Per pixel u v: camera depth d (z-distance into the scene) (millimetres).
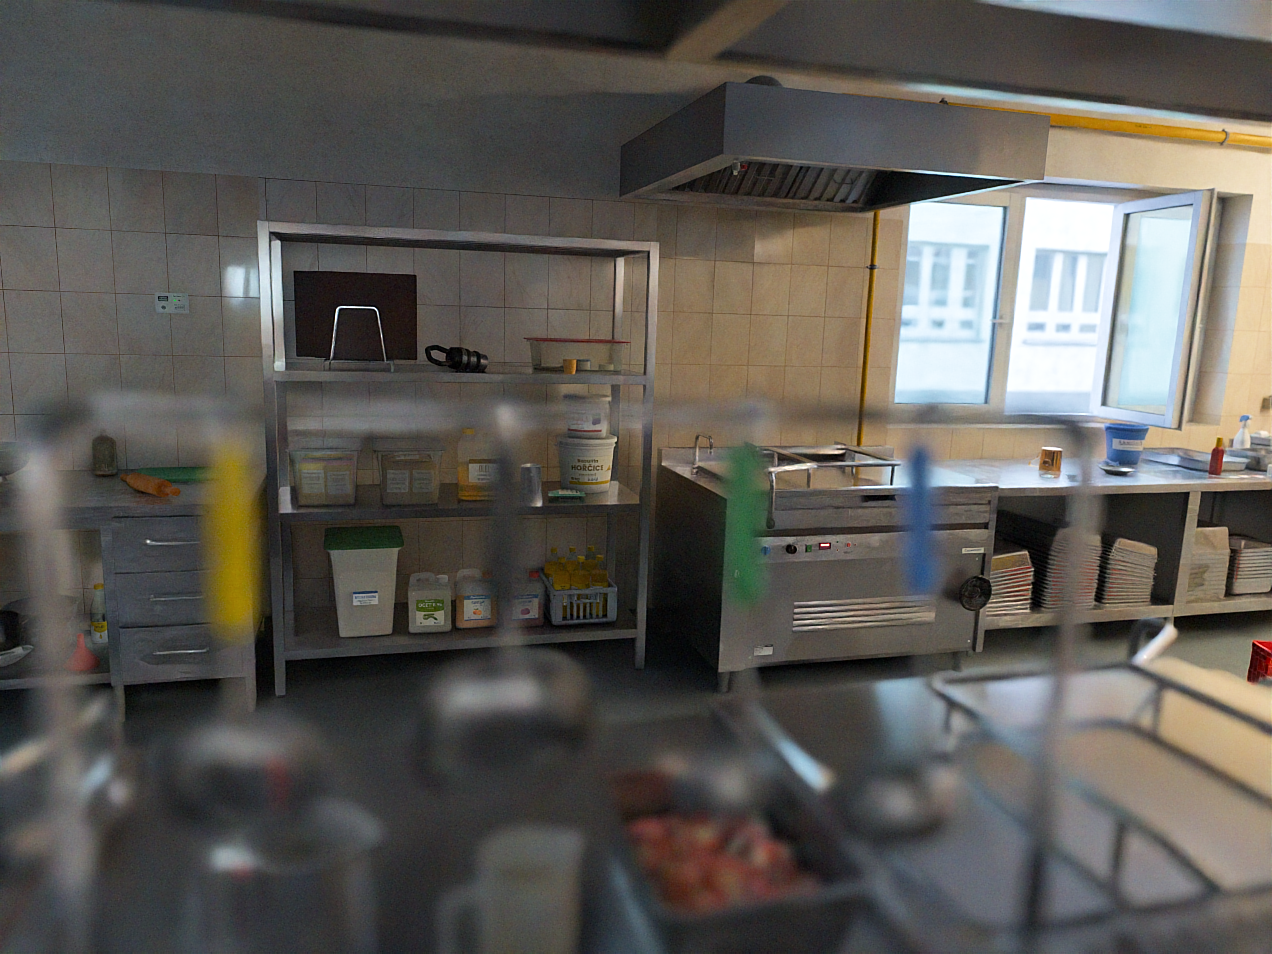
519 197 4475
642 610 4214
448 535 4680
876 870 1032
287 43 4092
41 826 1155
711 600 4012
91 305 4067
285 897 851
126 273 4081
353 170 4258
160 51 3968
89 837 573
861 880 1044
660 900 967
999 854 1161
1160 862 1155
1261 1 1477
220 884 1133
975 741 1475
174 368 4202
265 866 851
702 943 971
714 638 3986
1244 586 5055
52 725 548
